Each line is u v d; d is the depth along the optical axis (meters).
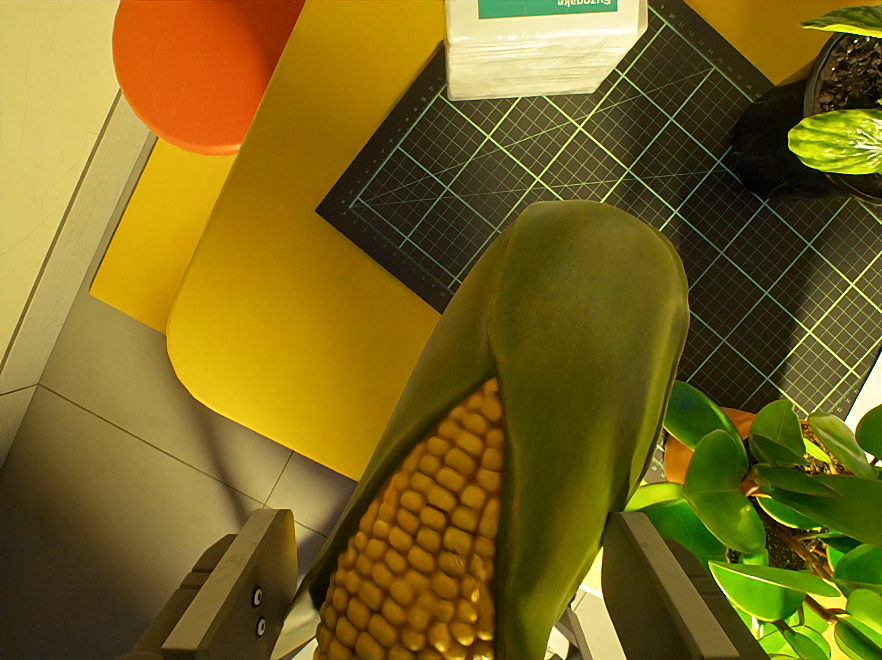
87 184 0.790
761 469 0.275
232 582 0.078
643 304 0.105
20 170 0.671
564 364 0.093
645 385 0.102
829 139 0.217
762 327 0.383
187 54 0.577
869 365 0.386
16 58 0.585
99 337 0.915
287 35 0.570
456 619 0.081
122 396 0.930
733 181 0.369
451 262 0.380
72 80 0.674
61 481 0.954
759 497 0.279
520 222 0.119
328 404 0.399
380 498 0.093
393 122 0.367
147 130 0.856
